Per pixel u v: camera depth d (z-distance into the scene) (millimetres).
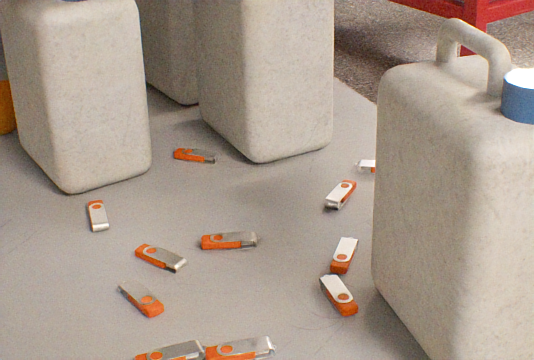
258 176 1061
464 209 613
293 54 1027
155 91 1336
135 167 1045
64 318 803
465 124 613
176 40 1215
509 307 649
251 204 996
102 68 968
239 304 817
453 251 639
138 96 1010
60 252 911
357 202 993
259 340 749
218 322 792
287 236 929
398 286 755
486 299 639
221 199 1009
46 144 1008
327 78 1068
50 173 1029
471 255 623
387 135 724
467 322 651
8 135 1198
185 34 1212
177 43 1217
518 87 596
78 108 970
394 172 723
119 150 1022
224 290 839
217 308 812
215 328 784
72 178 1003
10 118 1166
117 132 1011
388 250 764
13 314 811
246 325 787
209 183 1047
